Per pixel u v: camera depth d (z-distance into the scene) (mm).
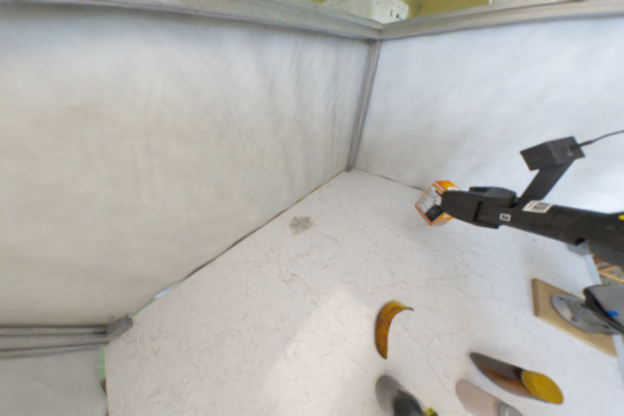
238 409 295
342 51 493
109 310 380
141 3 176
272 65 366
